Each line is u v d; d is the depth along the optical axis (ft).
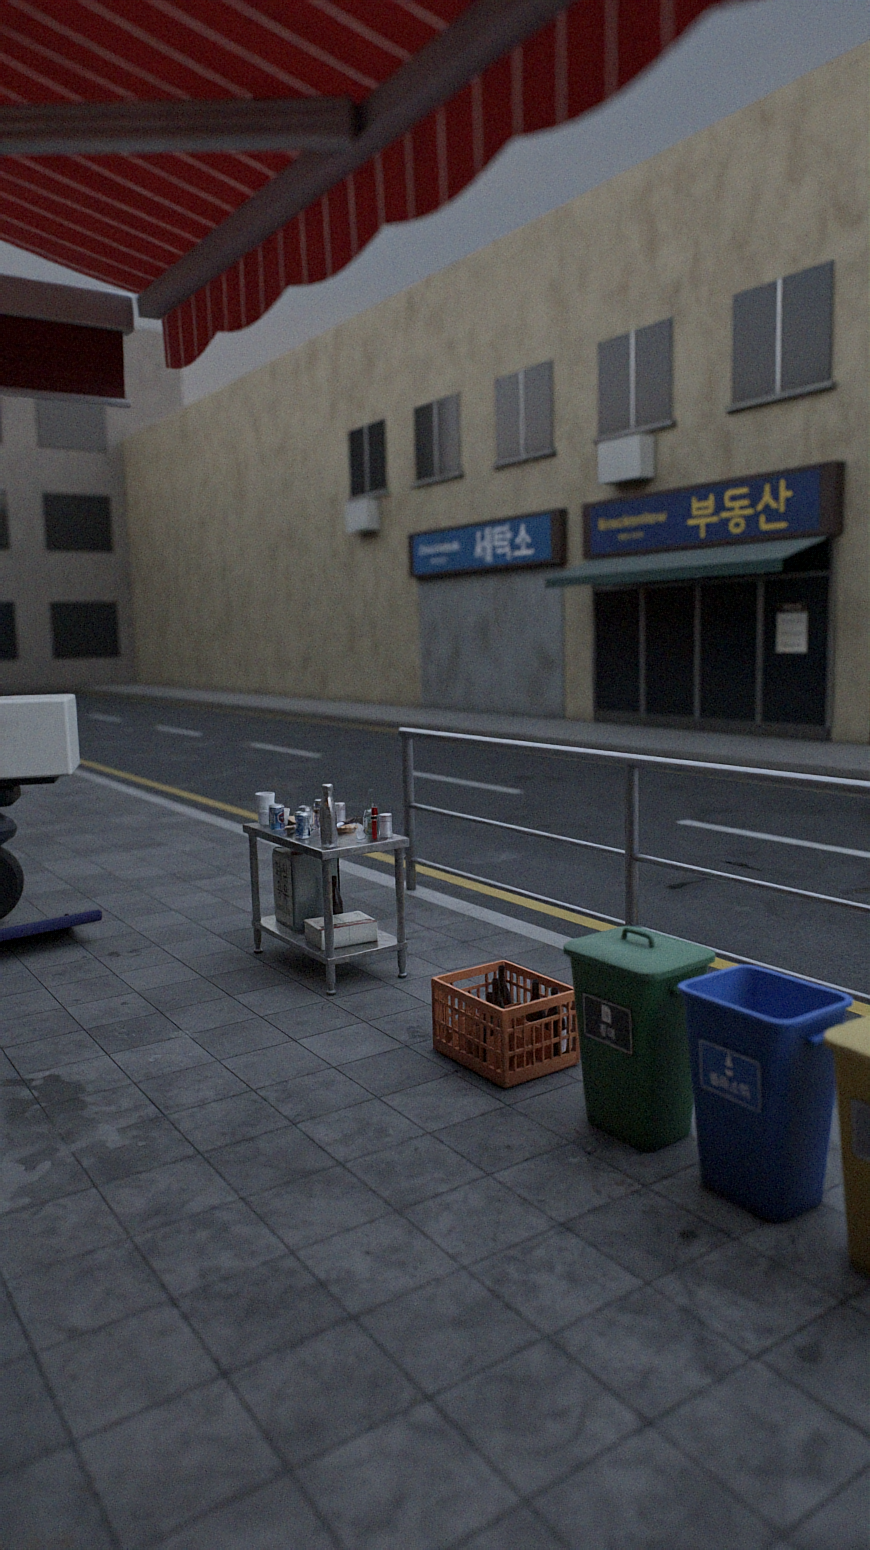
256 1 5.403
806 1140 8.456
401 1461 6.131
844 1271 7.832
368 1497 5.881
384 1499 5.865
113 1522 5.754
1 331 8.884
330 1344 7.158
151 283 9.131
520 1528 5.654
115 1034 12.892
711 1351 7.001
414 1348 7.099
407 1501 5.847
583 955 9.819
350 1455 6.185
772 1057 8.178
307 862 15.354
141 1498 5.910
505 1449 6.203
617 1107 9.849
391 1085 11.249
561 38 4.963
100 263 8.874
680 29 4.381
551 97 5.055
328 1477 6.027
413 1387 6.731
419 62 5.565
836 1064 7.704
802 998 8.937
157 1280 7.919
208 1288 7.807
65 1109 10.855
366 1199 8.987
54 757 17.351
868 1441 6.199
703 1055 8.784
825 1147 8.635
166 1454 6.225
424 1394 6.667
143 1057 12.161
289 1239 8.418
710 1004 8.582
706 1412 6.458
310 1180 9.323
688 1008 8.861
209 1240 8.430
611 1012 9.695
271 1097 11.024
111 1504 5.874
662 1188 9.053
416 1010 13.473
